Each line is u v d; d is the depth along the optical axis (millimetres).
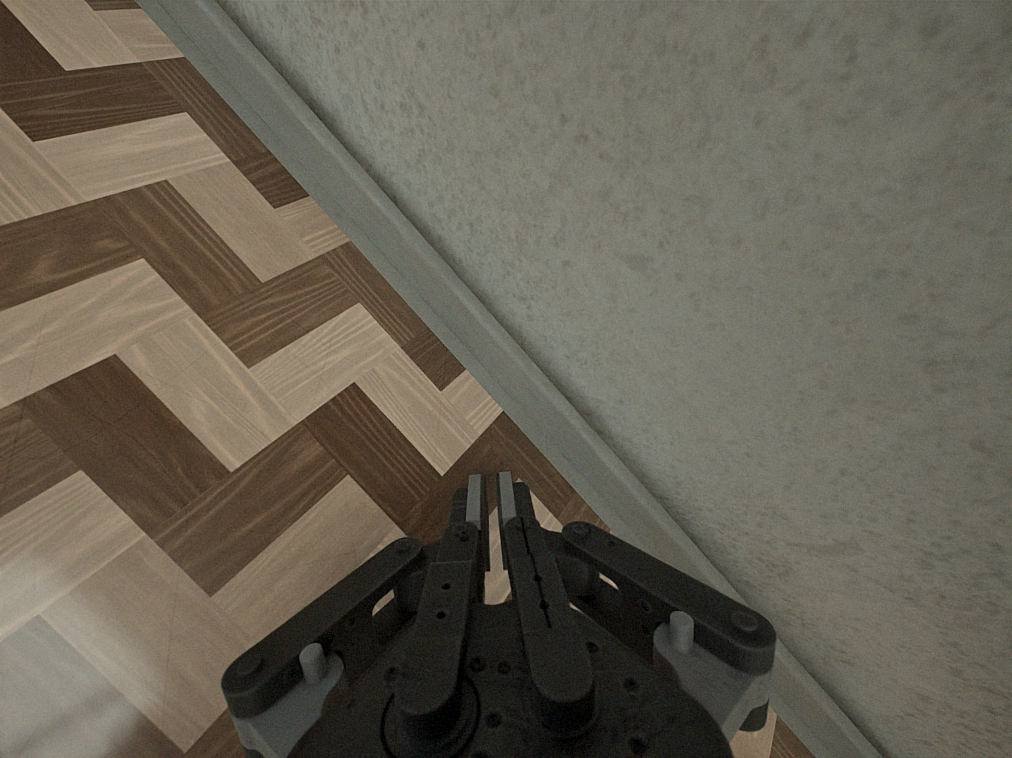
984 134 109
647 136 156
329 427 204
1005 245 119
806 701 264
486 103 186
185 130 221
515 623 99
